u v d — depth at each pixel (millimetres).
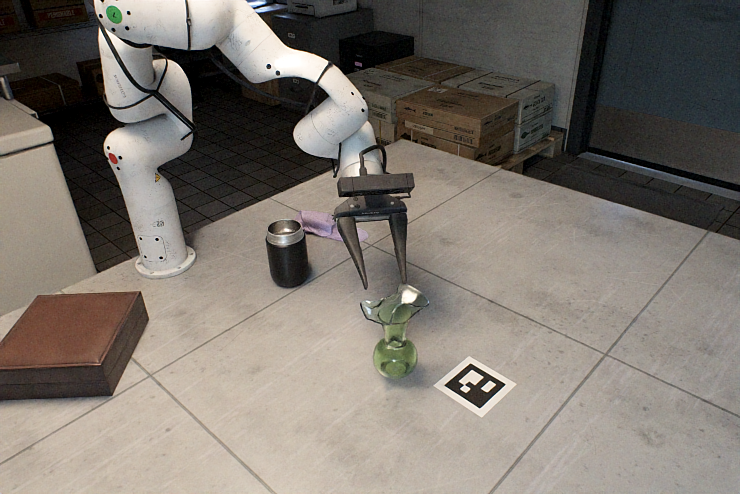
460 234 1319
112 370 925
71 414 892
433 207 1436
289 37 4197
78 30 4639
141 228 1158
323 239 1319
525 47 3601
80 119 4537
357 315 1078
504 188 1514
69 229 2024
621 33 3234
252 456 814
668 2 3009
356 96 959
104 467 806
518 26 3579
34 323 969
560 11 3355
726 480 758
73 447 837
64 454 827
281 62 924
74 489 778
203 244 1317
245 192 3323
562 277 1161
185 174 3567
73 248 2058
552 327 1031
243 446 829
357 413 875
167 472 796
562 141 3672
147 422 873
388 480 773
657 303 1080
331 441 831
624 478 765
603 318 1048
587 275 1165
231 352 1001
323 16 4089
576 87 3454
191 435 849
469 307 1088
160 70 1058
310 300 1122
